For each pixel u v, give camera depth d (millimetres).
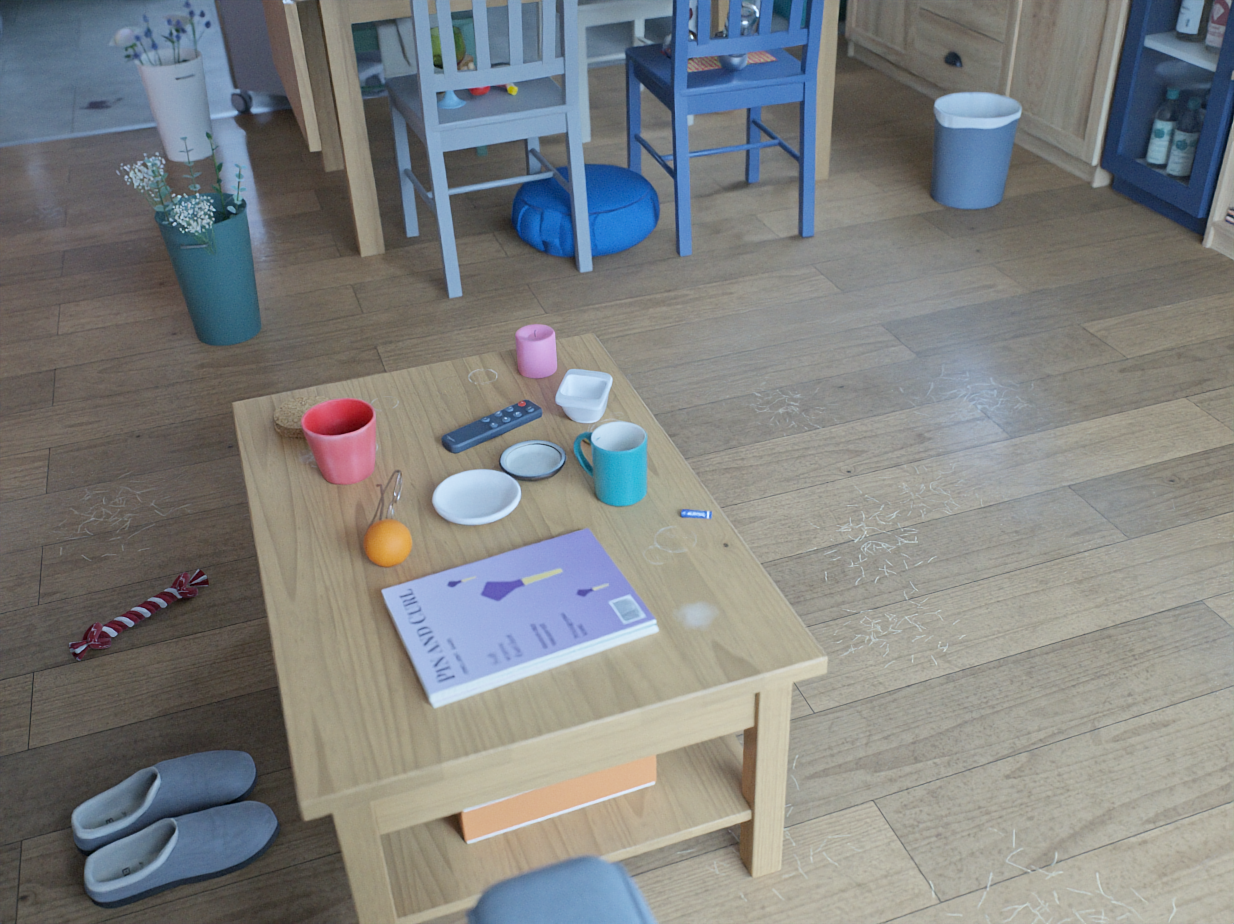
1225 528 2337
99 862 1730
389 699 1440
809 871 1722
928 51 4415
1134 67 3472
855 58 4964
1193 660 2045
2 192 4021
